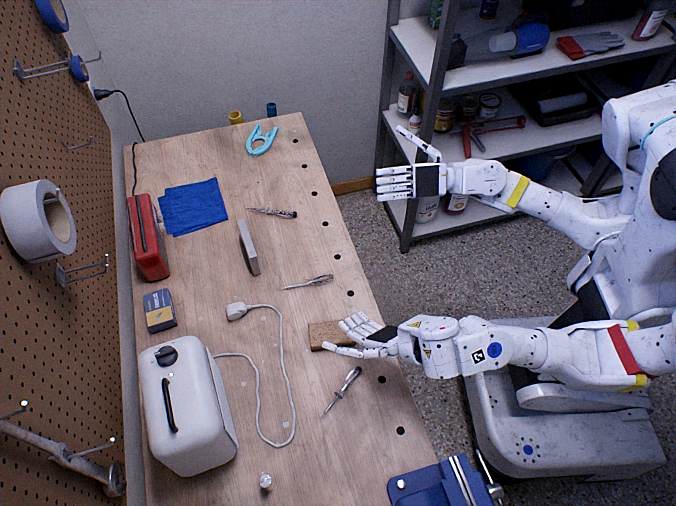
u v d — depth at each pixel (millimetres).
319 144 2306
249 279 1289
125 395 1077
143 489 1045
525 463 1492
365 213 2552
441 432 1910
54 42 1114
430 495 915
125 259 1352
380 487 998
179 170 1521
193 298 1257
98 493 769
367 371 1140
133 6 1589
